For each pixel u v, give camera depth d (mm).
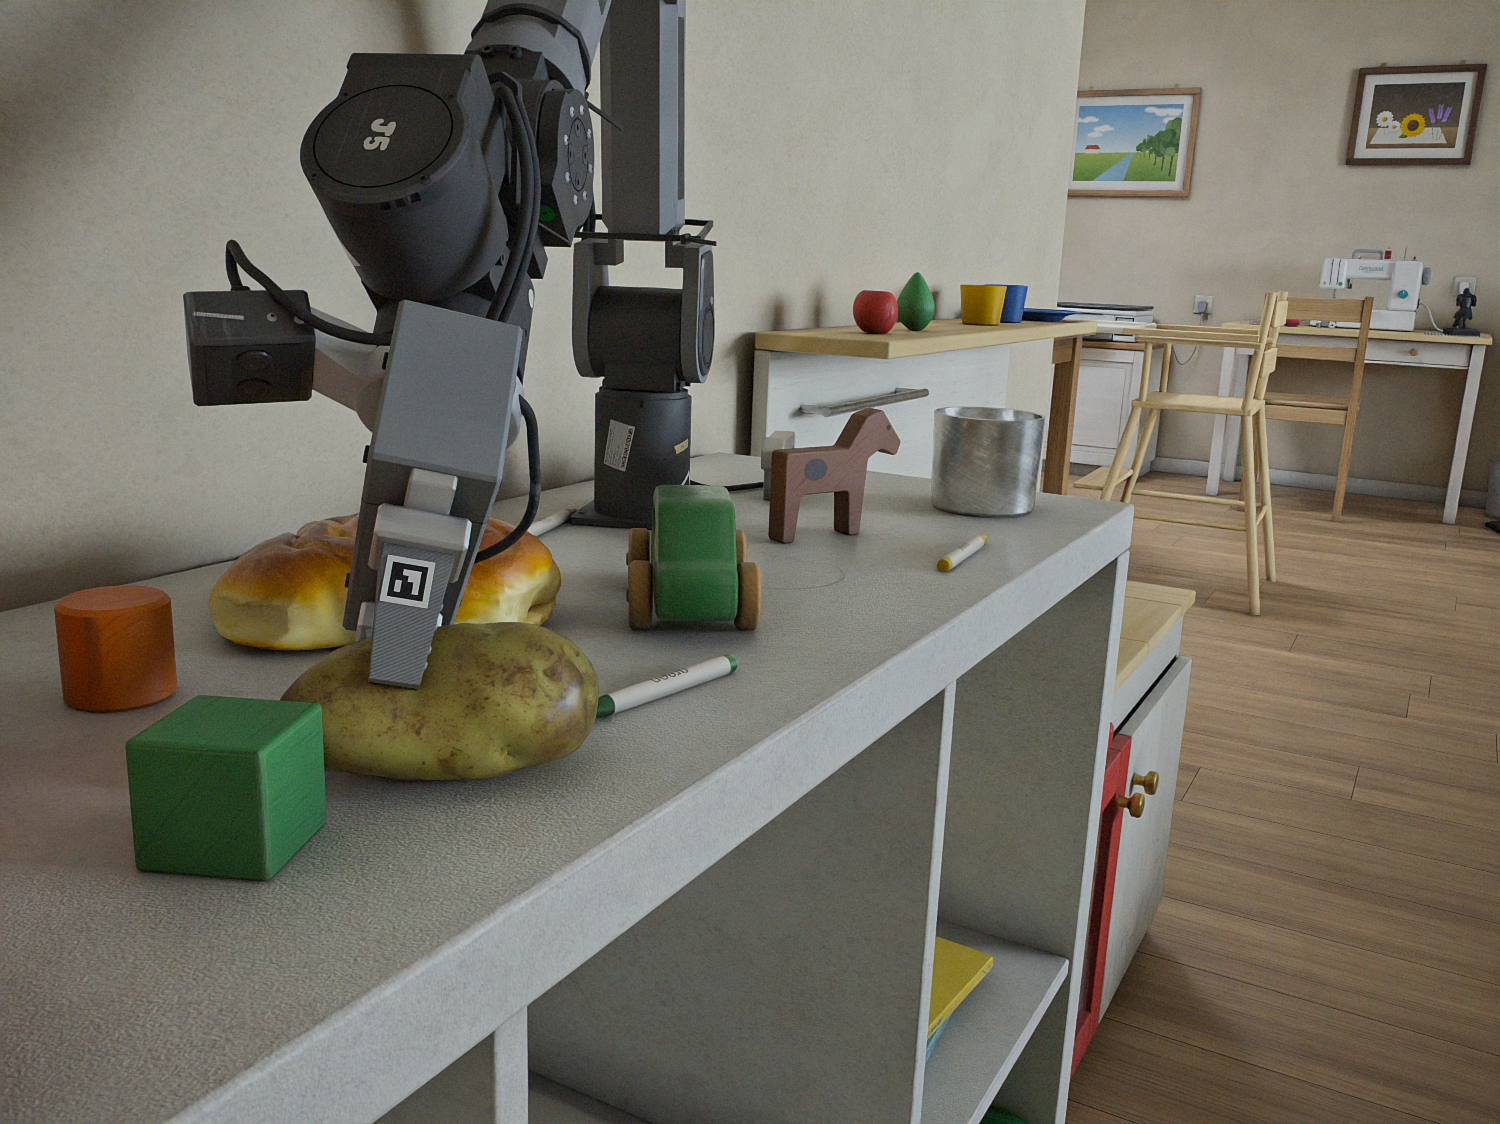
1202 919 1893
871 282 1418
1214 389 5915
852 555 768
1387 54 5318
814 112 1241
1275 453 5837
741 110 1122
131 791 348
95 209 616
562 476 975
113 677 467
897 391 1446
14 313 589
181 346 669
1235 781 2412
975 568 747
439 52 797
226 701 377
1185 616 3555
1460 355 4946
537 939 358
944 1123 831
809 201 1260
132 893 344
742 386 1199
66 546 629
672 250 792
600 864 381
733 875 747
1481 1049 1598
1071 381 4277
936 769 666
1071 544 825
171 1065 273
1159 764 1638
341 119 432
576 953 376
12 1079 267
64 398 617
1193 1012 1654
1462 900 1982
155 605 475
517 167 480
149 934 324
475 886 354
